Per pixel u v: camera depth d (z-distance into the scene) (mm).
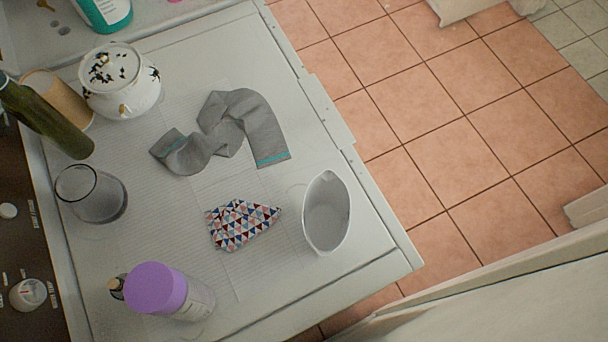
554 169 1736
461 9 1990
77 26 885
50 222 687
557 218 1648
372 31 2042
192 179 732
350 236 691
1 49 822
